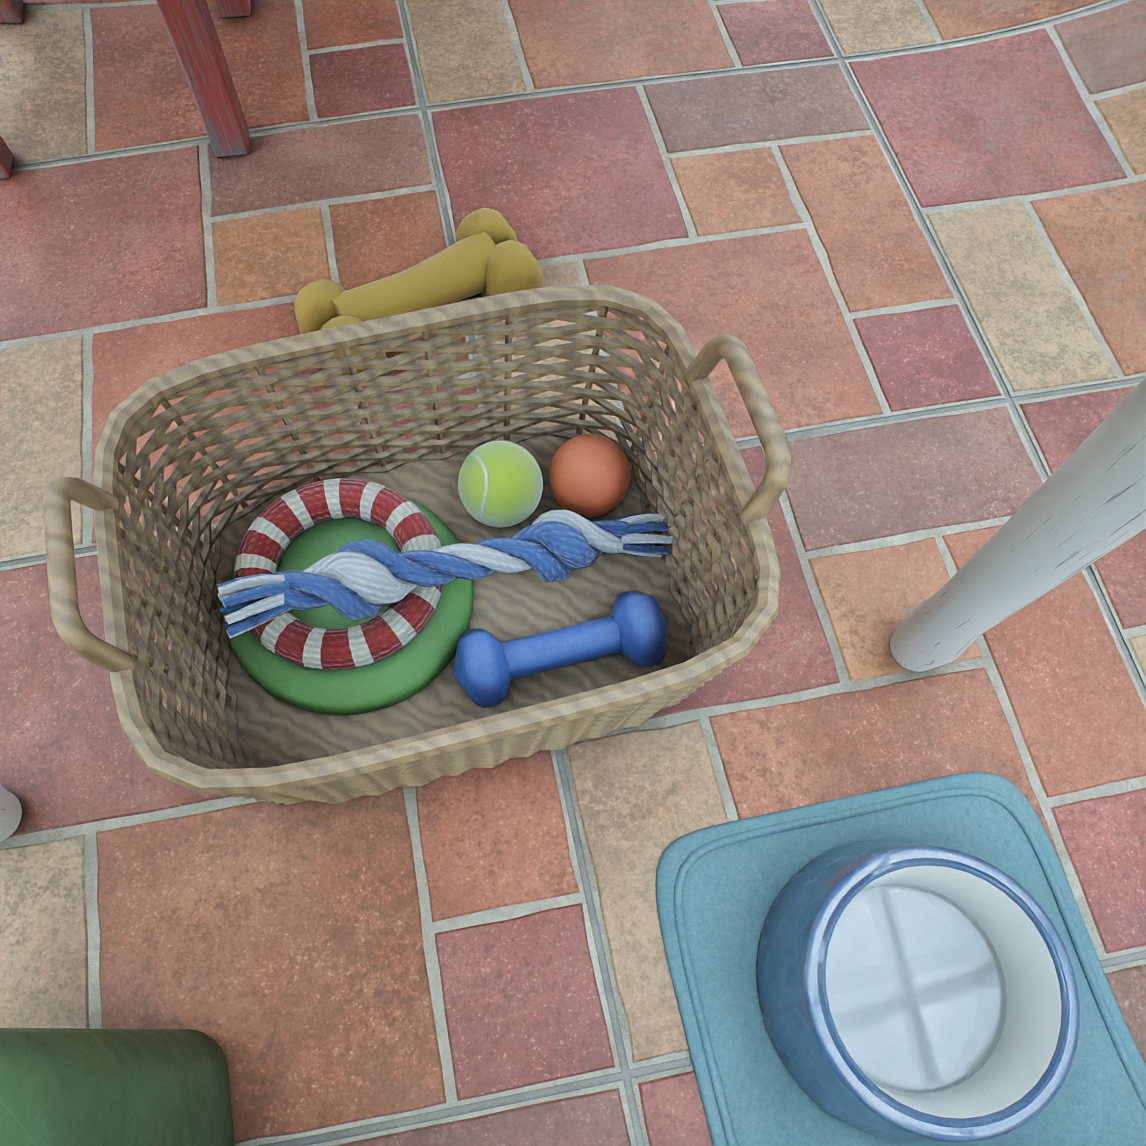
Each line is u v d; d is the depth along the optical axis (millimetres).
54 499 466
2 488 688
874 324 749
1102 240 787
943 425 711
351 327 561
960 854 517
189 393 561
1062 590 657
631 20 897
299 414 613
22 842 587
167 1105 419
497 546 590
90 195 805
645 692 471
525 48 880
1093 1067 533
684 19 898
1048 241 788
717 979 553
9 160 813
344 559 536
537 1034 543
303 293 705
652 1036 543
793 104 851
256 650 609
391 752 458
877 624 646
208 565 644
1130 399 371
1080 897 575
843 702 624
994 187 811
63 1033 354
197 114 844
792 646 640
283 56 876
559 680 623
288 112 845
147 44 882
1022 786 601
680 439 593
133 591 515
